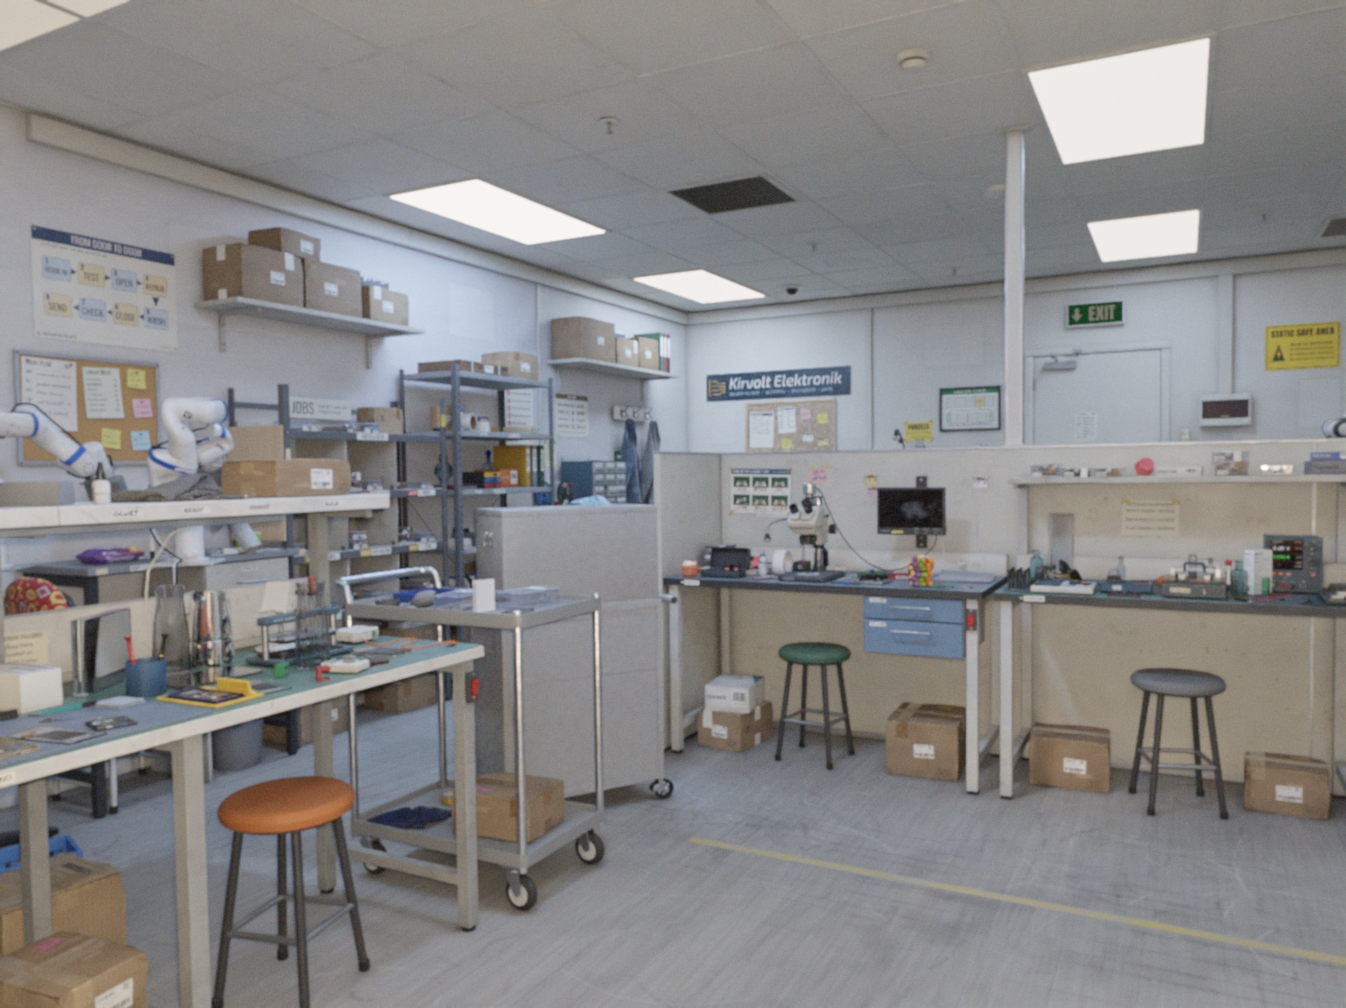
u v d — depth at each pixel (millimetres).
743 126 3904
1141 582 3433
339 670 2216
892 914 2633
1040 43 3175
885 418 7693
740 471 4595
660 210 5142
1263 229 5740
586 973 2345
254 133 3908
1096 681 3908
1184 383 6705
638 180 4603
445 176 4505
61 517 1911
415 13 2910
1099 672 3902
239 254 4163
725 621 4600
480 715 3449
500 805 2798
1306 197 5061
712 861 3007
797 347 8011
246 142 4011
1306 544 3333
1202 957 2381
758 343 8172
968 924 2570
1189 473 3490
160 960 2437
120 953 1829
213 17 2918
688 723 4235
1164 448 3759
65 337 3775
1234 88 3578
